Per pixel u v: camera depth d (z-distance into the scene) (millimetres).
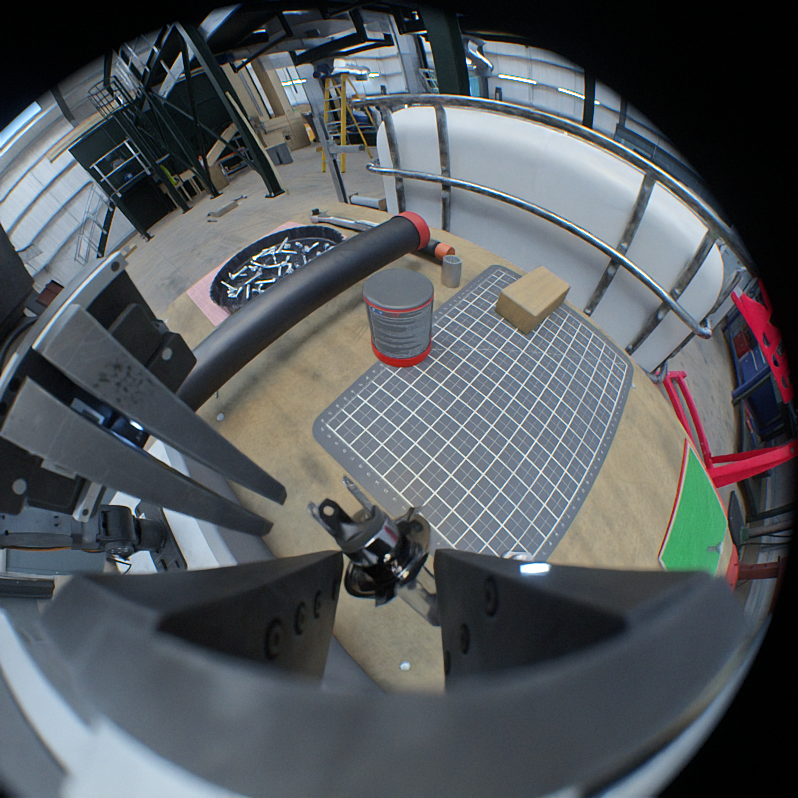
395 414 286
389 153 352
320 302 287
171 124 1537
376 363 310
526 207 264
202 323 439
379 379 303
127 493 62
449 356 289
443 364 288
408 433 277
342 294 365
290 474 301
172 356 99
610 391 217
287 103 2840
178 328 462
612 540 180
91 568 1192
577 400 231
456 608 61
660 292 143
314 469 295
